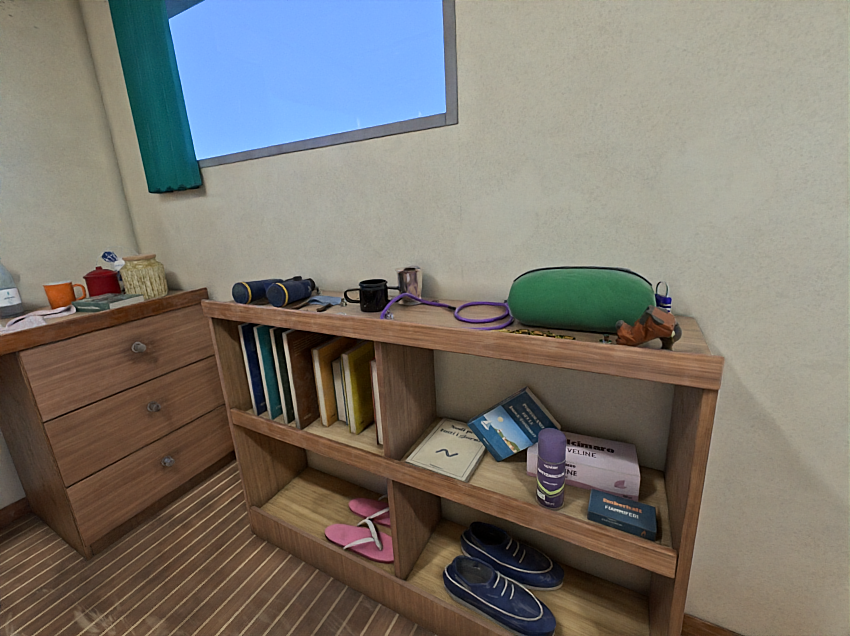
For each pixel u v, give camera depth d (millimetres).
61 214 1482
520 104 807
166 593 1108
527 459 850
